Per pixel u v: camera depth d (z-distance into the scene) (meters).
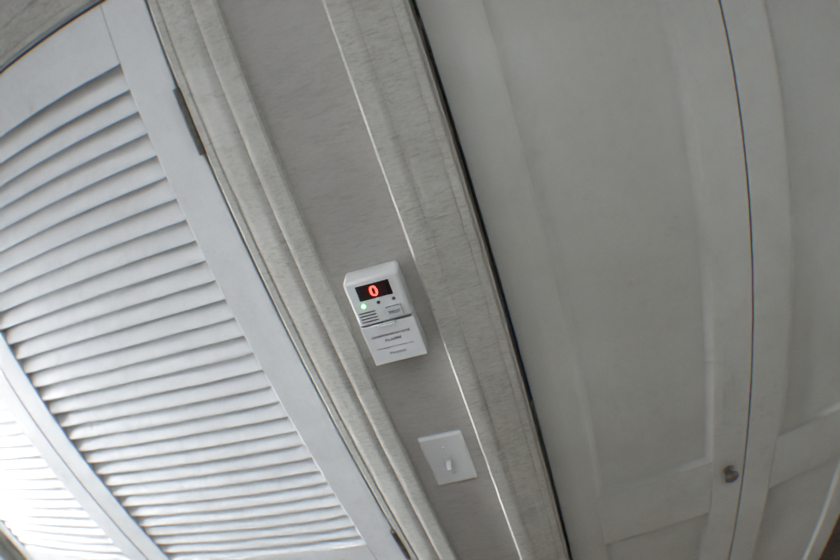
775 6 0.655
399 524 1.030
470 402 0.884
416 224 0.752
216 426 0.941
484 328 0.829
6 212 0.770
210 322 0.845
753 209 0.789
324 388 0.882
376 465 0.953
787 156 0.751
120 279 0.816
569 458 1.007
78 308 0.847
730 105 0.719
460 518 1.037
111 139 0.719
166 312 0.838
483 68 0.708
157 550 1.125
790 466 1.055
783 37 0.675
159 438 0.959
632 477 1.049
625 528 1.112
